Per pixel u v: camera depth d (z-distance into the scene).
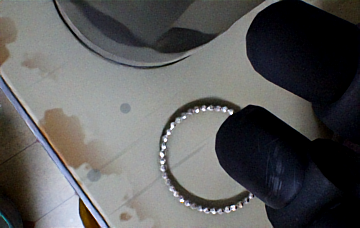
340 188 0.067
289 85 0.072
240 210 0.228
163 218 0.217
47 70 0.200
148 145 0.214
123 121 0.210
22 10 0.197
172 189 0.214
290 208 0.074
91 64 0.206
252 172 0.074
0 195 0.938
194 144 0.220
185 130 0.219
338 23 0.068
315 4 0.236
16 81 0.197
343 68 0.065
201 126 0.221
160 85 0.215
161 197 0.217
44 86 0.200
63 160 0.204
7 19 0.195
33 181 1.017
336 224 0.066
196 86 0.220
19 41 0.197
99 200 0.209
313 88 0.069
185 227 0.220
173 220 0.219
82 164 0.206
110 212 0.210
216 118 0.223
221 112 0.224
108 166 0.209
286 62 0.069
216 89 0.223
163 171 0.213
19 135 1.005
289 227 0.074
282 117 0.233
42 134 0.204
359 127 0.067
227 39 0.223
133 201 0.213
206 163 0.222
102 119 0.208
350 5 0.242
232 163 0.076
